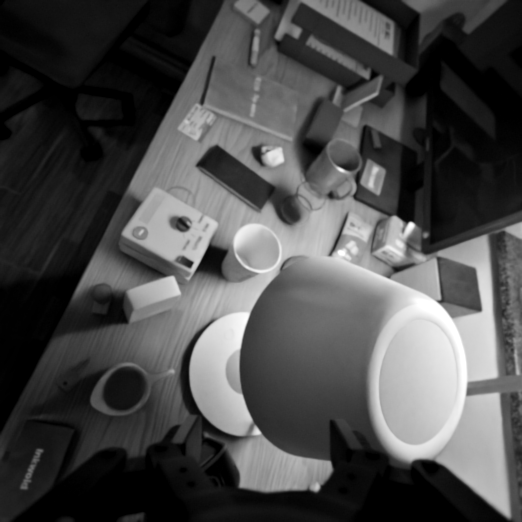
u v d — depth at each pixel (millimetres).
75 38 1000
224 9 872
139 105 1584
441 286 583
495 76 662
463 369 283
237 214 675
